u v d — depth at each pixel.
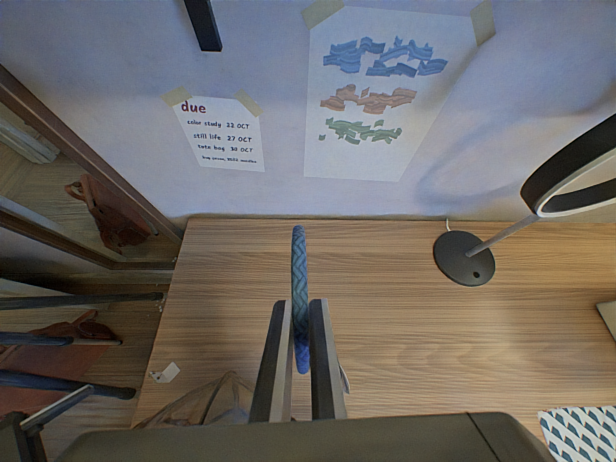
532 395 0.456
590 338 0.508
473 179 0.510
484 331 0.507
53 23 0.260
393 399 0.445
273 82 0.320
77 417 0.995
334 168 0.471
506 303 0.537
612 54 0.291
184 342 0.478
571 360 0.487
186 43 0.278
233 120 0.372
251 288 0.533
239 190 0.540
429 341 0.494
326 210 0.622
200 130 0.389
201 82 0.319
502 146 0.425
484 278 0.549
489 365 0.477
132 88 0.326
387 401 0.443
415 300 0.533
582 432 0.431
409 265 0.572
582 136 0.236
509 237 0.618
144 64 0.298
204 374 0.453
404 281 0.553
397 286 0.547
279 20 0.259
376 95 0.336
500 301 0.539
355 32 0.269
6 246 0.828
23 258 0.940
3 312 1.174
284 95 0.336
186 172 0.483
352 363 0.471
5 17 0.255
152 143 0.414
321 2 0.245
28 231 0.677
